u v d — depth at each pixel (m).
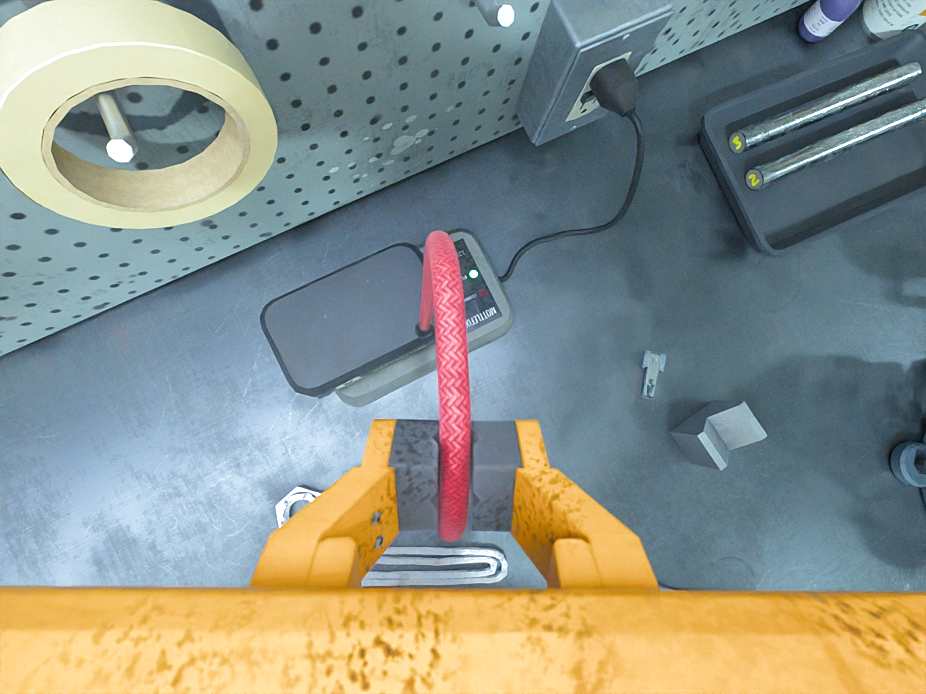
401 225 0.496
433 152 0.456
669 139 0.534
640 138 0.364
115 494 0.445
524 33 0.349
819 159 0.520
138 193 0.240
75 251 0.339
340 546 0.072
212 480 0.454
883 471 0.517
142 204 0.239
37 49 0.161
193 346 0.465
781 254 0.499
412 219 0.498
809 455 0.511
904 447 0.510
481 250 0.454
